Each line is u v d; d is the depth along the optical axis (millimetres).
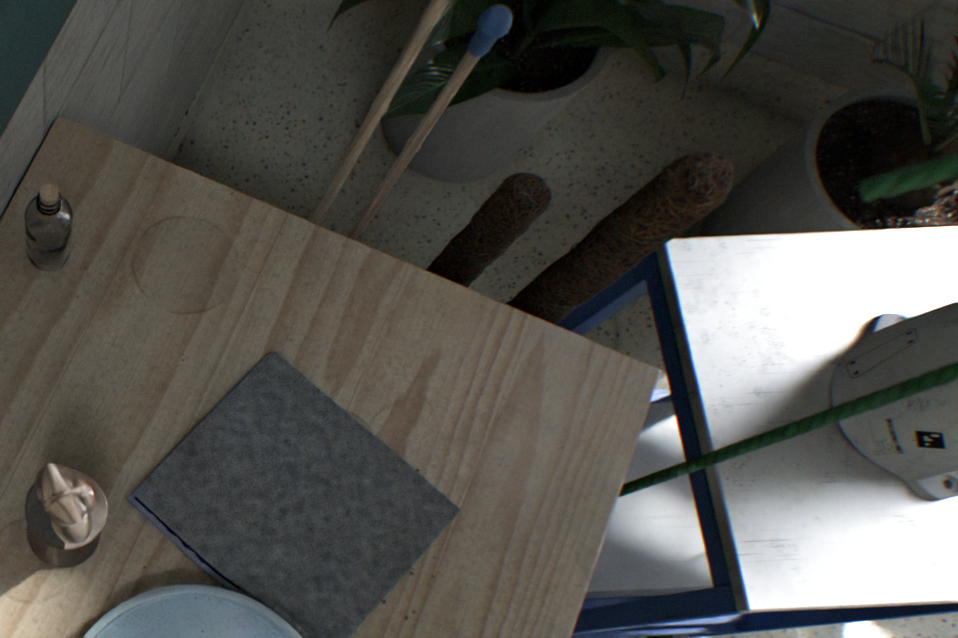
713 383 897
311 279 807
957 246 932
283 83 1799
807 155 1449
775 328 911
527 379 784
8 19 590
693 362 903
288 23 1832
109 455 769
